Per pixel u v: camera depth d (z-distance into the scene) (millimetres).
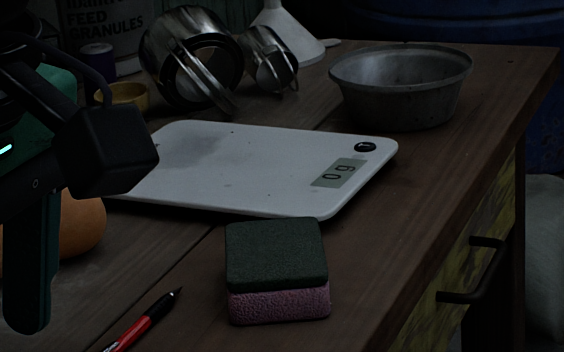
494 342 1364
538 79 1208
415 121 1087
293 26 1315
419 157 1039
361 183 952
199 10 1171
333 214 907
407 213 934
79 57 1292
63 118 408
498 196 1209
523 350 1409
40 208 522
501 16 1903
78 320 815
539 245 1584
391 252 874
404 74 1175
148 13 1321
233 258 810
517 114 1124
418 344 979
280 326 787
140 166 399
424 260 868
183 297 834
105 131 395
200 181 976
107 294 847
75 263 897
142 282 860
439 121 1099
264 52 1186
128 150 396
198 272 867
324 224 927
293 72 1177
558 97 1977
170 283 855
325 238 904
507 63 1261
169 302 813
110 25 1284
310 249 814
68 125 399
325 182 954
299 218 862
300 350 757
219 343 772
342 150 1016
